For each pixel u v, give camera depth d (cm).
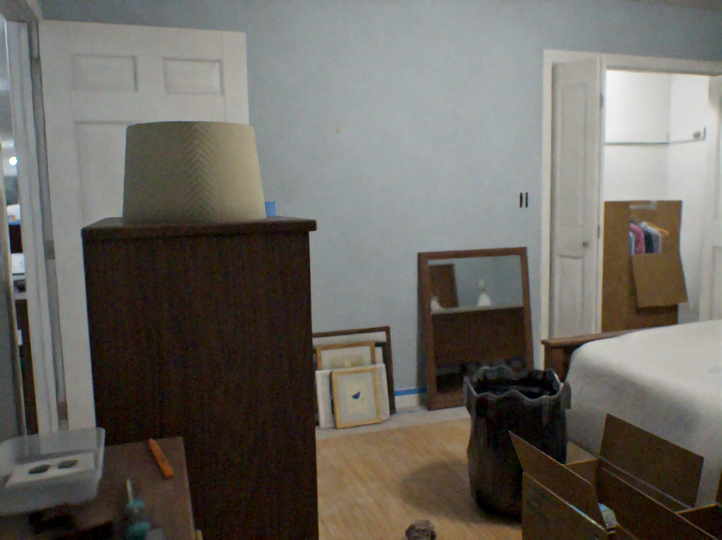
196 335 119.1
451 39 349.9
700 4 394.2
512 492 226.5
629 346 259.2
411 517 237.3
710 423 191.9
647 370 225.2
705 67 408.1
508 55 362.3
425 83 347.7
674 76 491.8
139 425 117.2
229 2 309.9
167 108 288.6
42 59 268.3
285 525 129.2
